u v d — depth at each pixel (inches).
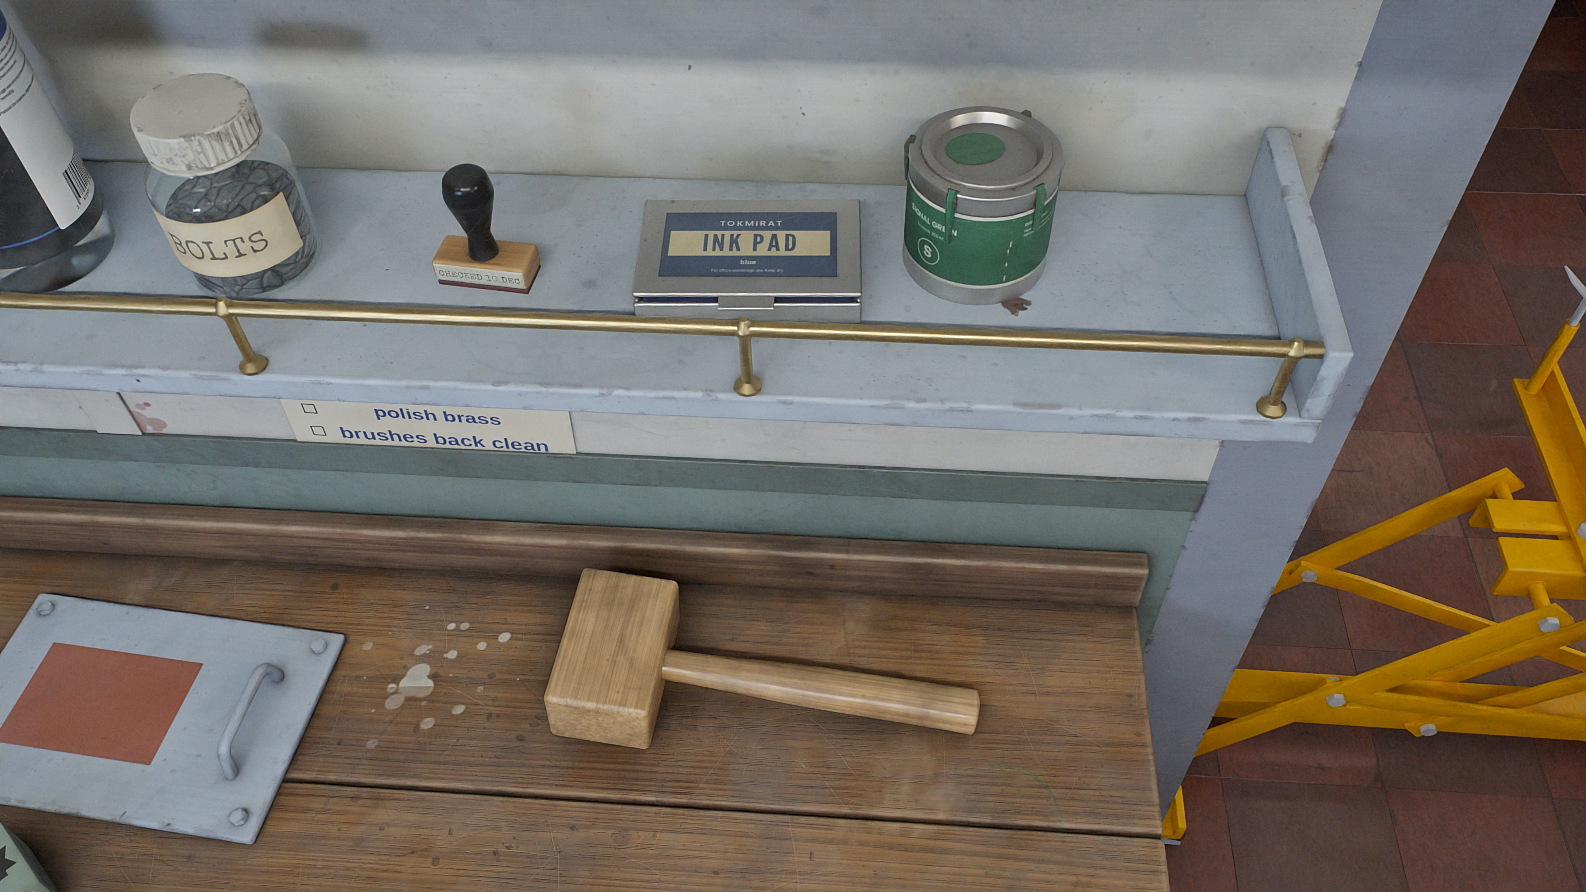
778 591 39.89
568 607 39.70
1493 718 67.06
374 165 29.37
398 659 38.63
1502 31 24.65
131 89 28.29
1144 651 42.40
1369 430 88.87
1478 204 104.20
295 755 36.64
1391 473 86.33
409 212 28.29
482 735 36.91
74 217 26.23
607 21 26.04
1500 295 97.23
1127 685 37.44
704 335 25.54
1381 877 68.47
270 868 34.51
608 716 35.12
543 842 34.79
